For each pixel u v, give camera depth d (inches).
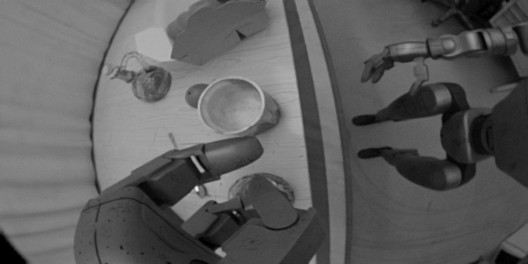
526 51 4.24
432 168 12.67
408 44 10.64
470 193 28.06
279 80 11.36
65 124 11.65
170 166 3.14
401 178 34.40
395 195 33.68
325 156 10.01
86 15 12.87
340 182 9.51
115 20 18.71
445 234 26.22
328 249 8.44
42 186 6.11
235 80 8.39
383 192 34.54
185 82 12.84
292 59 11.50
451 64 36.66
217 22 8.78
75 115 13.70
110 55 17.07
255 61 11.98
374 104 39.36
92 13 13.88
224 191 10.54
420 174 14.05
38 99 8.17
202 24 8.12
